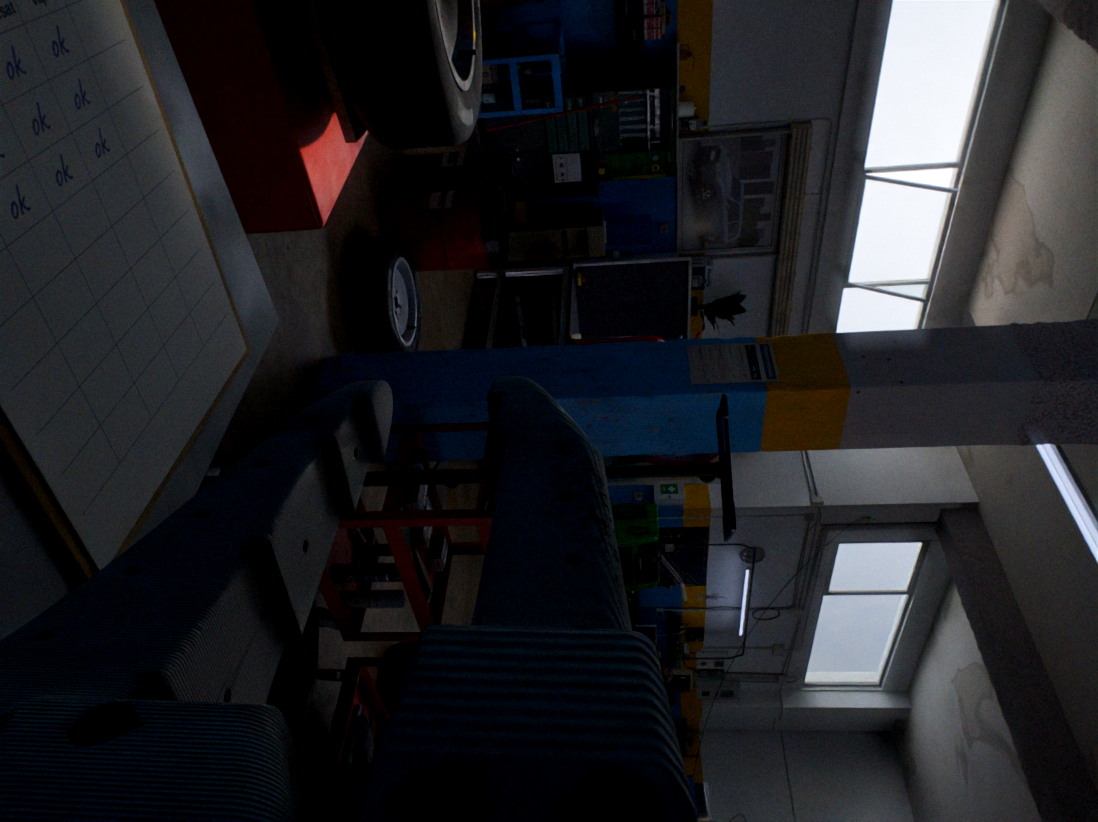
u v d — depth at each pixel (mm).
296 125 1371
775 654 9840
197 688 77
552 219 7331
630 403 2843
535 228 7249
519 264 7570
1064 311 6237
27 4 384
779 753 11013
